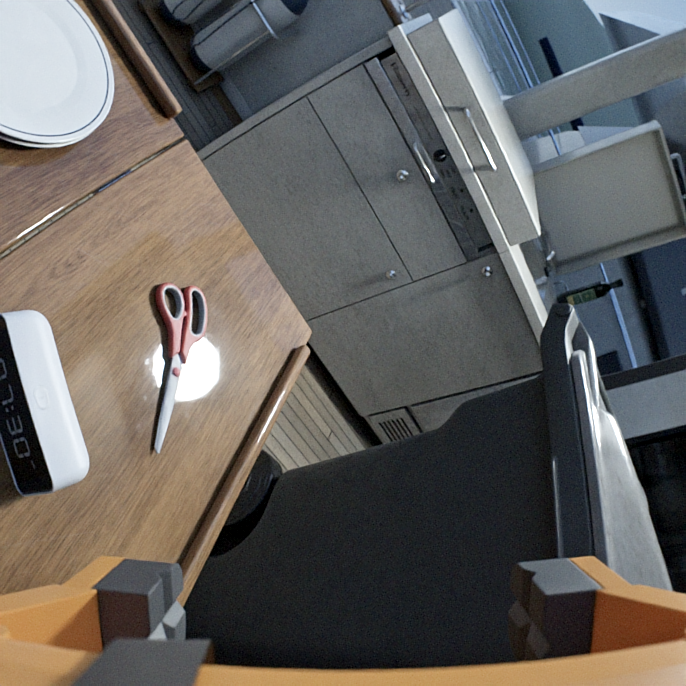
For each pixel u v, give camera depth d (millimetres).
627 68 1774
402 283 1744
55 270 487
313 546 1058
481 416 1032
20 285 450
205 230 702
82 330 499
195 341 618
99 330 517
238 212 1743
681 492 5750
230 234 747
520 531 815
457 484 956
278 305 802
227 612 1063
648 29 3657
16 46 478
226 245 732
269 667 939
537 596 75
